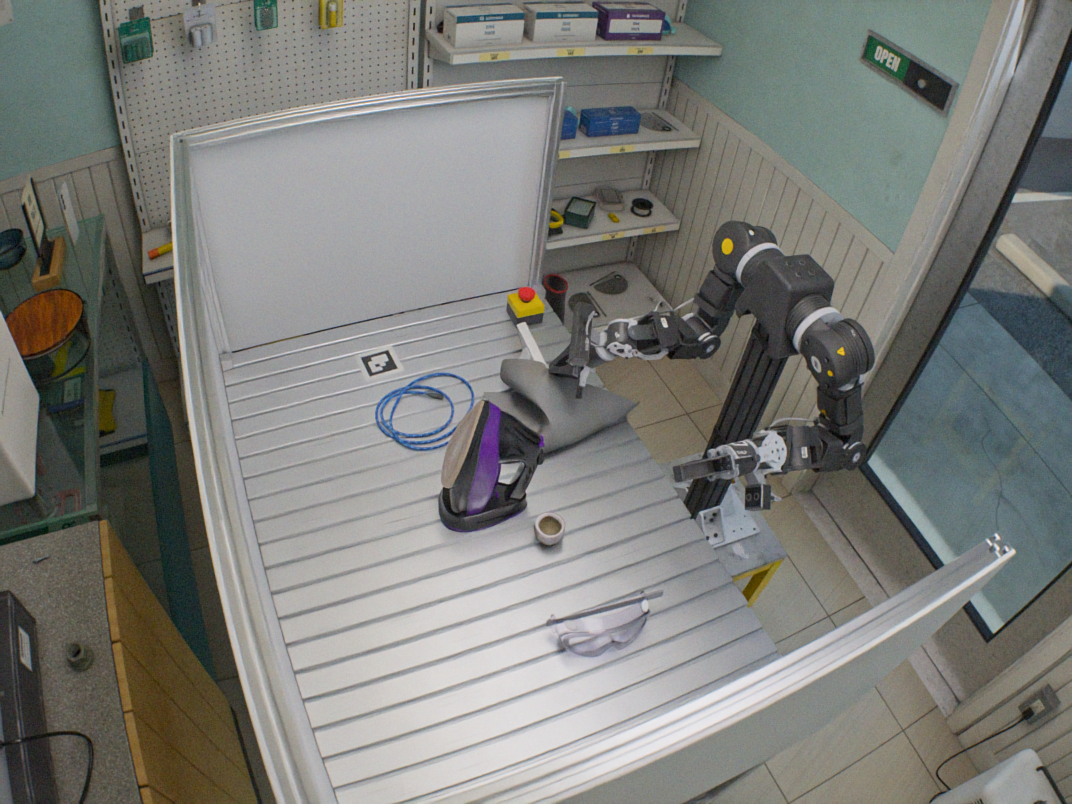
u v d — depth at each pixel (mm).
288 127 1278
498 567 1343
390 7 1883
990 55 1305
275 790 511
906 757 1855
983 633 1857
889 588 2225
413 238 1641
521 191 1669
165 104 1789
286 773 523
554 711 1164
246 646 594
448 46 1876
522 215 1723
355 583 1286
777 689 618
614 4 2022
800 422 2377
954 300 1745
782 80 1991
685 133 2425
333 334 1711
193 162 1264
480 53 1865
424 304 1800
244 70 1833
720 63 2221
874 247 1865
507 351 1728
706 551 1410
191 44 1606
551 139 1557
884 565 2230
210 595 2013
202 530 2158
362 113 1326
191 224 1002
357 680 1162
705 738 591
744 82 2148
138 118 1777
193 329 861
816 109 1907
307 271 1579
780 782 1802
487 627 1258
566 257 2931
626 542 1422
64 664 902
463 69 2140
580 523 1427
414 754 1087
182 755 1059
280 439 1485
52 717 841
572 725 1150
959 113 1453
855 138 1809
